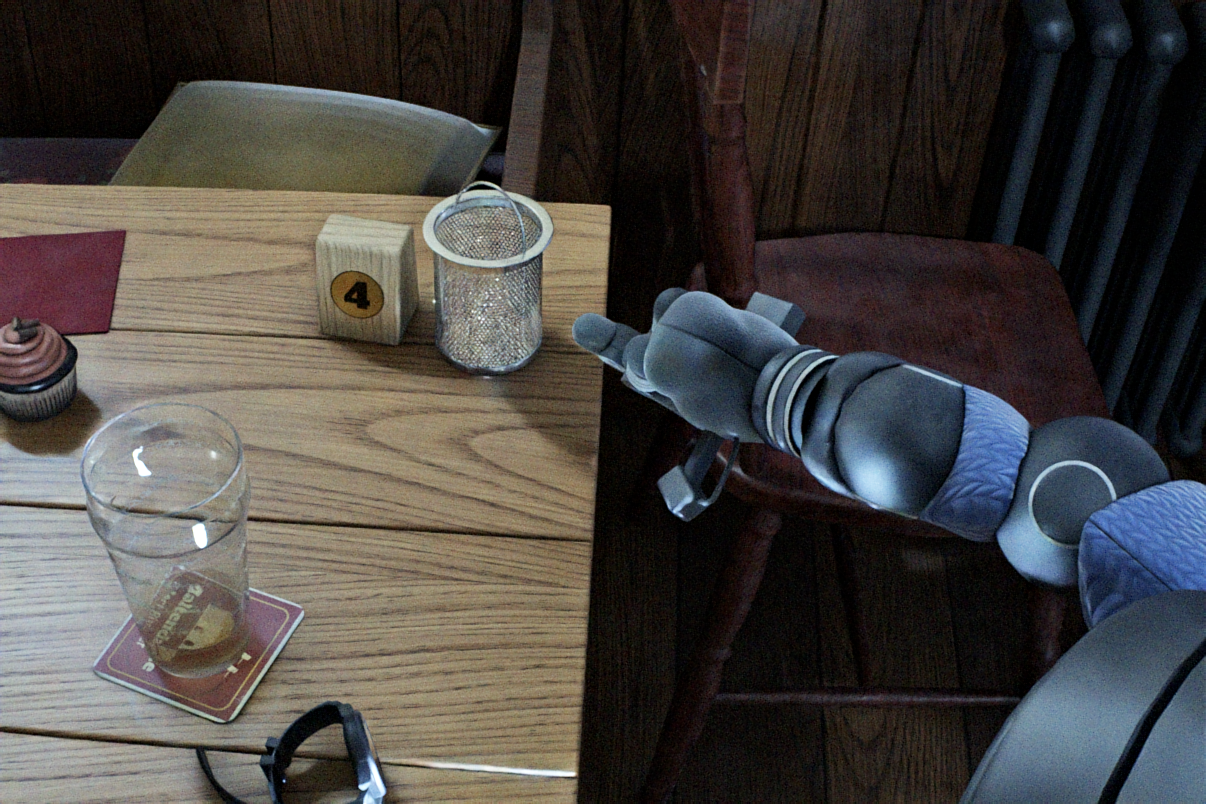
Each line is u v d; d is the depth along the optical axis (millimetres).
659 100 1779
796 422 840
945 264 1632
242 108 1595
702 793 1748
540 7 1538
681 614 1916
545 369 1105
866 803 1734
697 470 902
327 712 884
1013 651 1869
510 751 896
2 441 1067
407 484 1034
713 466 1458
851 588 1714
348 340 1132
